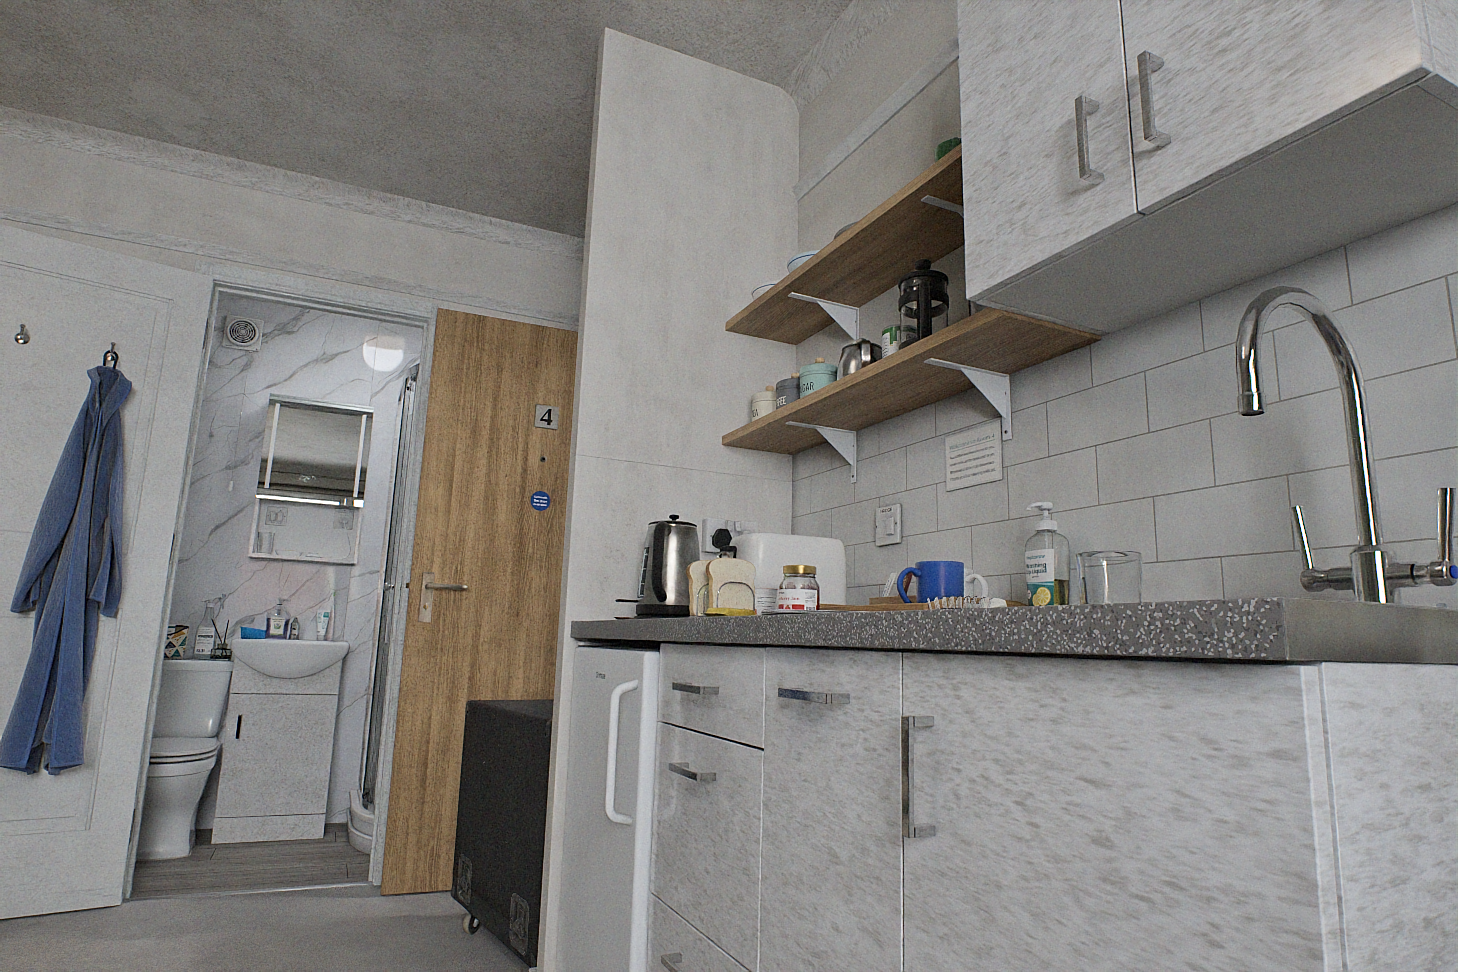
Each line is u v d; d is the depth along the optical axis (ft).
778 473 7.409
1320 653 1.663
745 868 3.671
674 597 6.006
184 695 11.102
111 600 8.246
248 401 12.512
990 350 4.714
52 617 7.699
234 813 10.798
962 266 5.673
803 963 3.176
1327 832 1.623
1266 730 1.717
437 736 9.295
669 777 4.553
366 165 9.701
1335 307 3.416
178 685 11.084
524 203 10.468
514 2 7.111
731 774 3.891
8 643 7.851
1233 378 3.794
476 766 7.898
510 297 11.018
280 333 12.850
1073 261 3.653
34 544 7.779
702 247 7.440
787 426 6.514
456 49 7.712
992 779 2.402
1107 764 2.058
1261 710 1.731
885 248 5.768
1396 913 1.673
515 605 9.863
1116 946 1.975
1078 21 3.609
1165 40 3.185
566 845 5.954
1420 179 2.915
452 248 10.786
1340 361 3.001
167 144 9.337
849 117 7.272
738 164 7.749
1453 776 1.840
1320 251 3.469
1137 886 1.944
